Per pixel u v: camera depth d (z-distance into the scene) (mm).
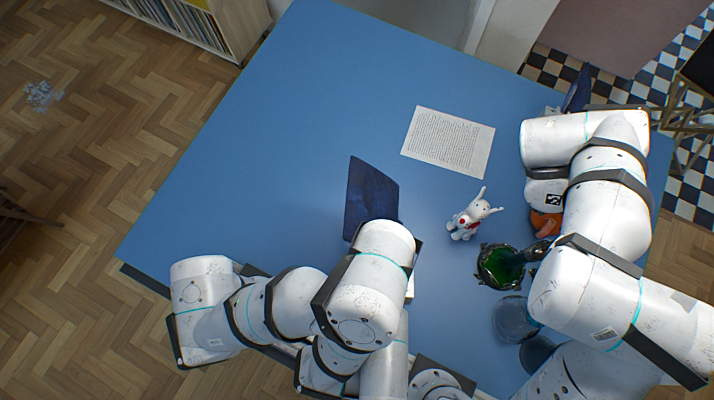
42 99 2204
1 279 1867
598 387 425
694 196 2003
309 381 744
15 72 2268
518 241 1184
